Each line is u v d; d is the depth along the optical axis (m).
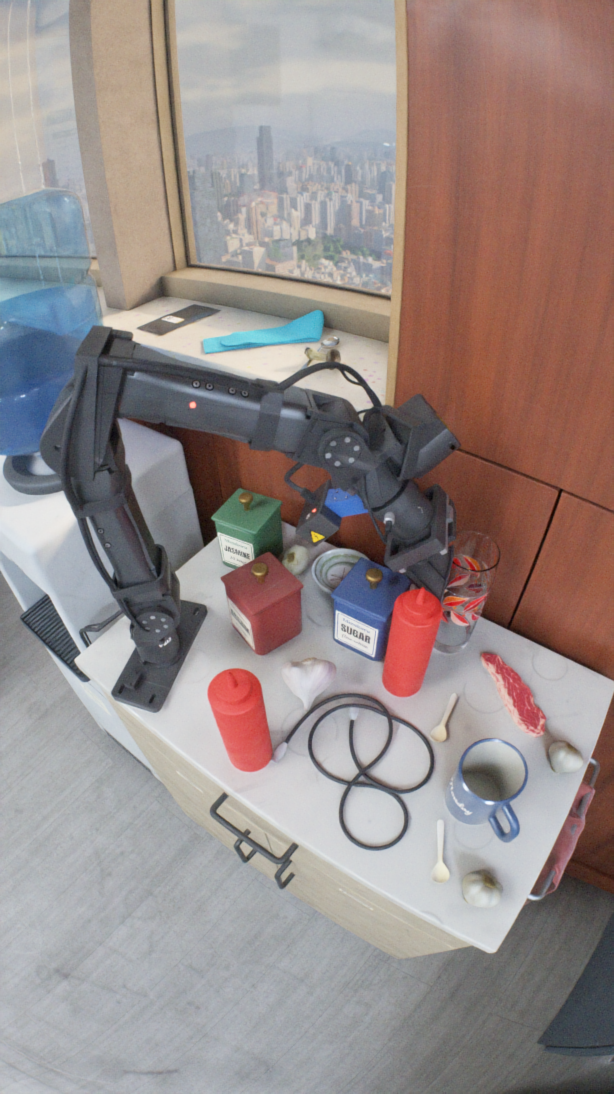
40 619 1.074
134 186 0.896
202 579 0.838
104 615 0.888
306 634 0.754
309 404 0.488
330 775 0.592
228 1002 0.921
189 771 0.737
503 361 0.545
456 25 0.325
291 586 0.684
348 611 0.672
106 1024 0.841
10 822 1.251
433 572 0.613
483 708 0.651
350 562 0.841
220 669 0.715
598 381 0.486
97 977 0.944
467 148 0.417
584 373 0.492
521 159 0.394
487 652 0.715
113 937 1.035
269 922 1.085
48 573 0.748
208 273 1.047
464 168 0.434
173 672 0.699
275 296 0.922
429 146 0.438
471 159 0.423
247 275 1.015
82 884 1.138
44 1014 0.830
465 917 0.456
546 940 0.973
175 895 1.135
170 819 1.294
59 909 1.076
